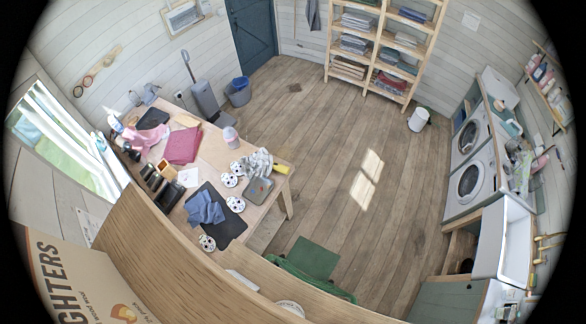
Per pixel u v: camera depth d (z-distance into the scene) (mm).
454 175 1657
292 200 1804
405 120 2238
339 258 1494
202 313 87
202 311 88
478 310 451
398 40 1642
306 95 2523
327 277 1413
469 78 1593
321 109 2376
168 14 1147
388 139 2097
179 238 115
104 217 335
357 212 1700
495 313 363
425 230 1525
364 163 1989
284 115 2353
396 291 1270
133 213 123
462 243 1246
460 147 1650
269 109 2424
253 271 381
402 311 1152
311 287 357
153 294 90
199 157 1027
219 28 1810
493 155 1005
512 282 435
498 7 709
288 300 339
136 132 1001
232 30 1989
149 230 116
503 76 1164
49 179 187
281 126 2266
